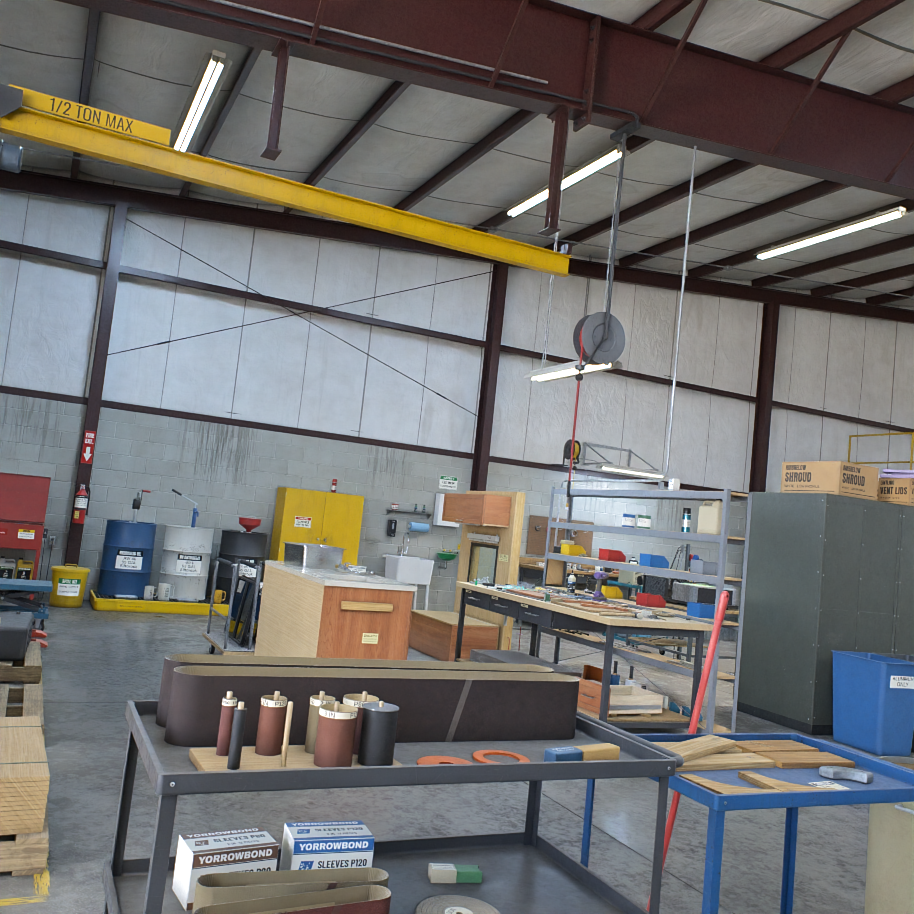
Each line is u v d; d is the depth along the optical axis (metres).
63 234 11.030
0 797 3.195
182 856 2.018
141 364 11.373
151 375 11.426
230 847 2.016
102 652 7.552
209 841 2.038
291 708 1.771
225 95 8.884
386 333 12.885
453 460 13.095
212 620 10.207
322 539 11.687
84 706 5.651
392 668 2.258
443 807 4.370
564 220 12.612
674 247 13.354
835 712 7.082
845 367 16.958
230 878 1.924
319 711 1.816
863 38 7.527
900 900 2.912
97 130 5.348
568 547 8.180
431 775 1.812
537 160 10.317
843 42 7.191
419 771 1.801
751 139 7.674
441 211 12.280
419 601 12.787
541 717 2.291
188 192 11.712
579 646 11.331
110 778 4.305
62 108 5.283
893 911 2.928
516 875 2.335
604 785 5.062
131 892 2.014
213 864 1.982
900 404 17.601
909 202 11.530
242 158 10.503
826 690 7.282
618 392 14.633
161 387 11.476
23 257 10.850
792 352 16.372
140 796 4.093
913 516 7.803
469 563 9.893
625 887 3.614
